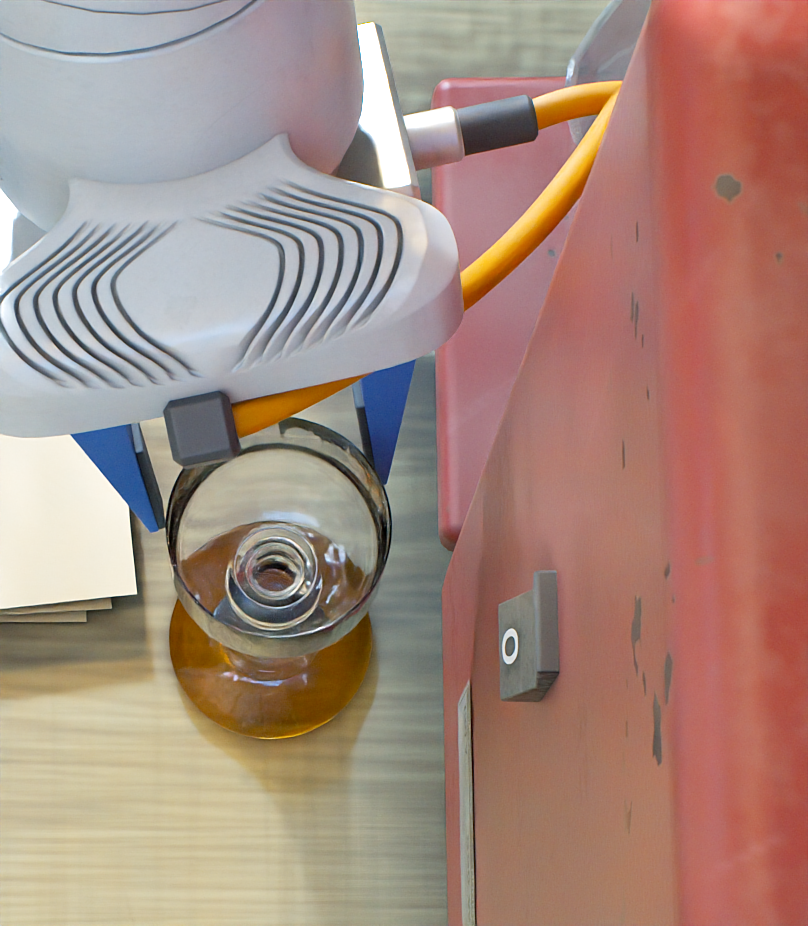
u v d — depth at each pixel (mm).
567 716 461
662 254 364
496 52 780
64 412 491
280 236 488
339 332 484
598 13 782
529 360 516
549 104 546
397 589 756
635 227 381
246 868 744
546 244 740
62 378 485
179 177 497
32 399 488
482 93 747
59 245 495
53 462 752
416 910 742
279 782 748
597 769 424
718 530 350
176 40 474
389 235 483
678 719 353
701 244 357
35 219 523
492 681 592
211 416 490
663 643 359
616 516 402
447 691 713
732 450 351
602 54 780
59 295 489
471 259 739
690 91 361
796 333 352
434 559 757
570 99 545
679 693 353
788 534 348
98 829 746
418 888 743
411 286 480
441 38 781
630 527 388
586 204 433
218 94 484
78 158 496
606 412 412
